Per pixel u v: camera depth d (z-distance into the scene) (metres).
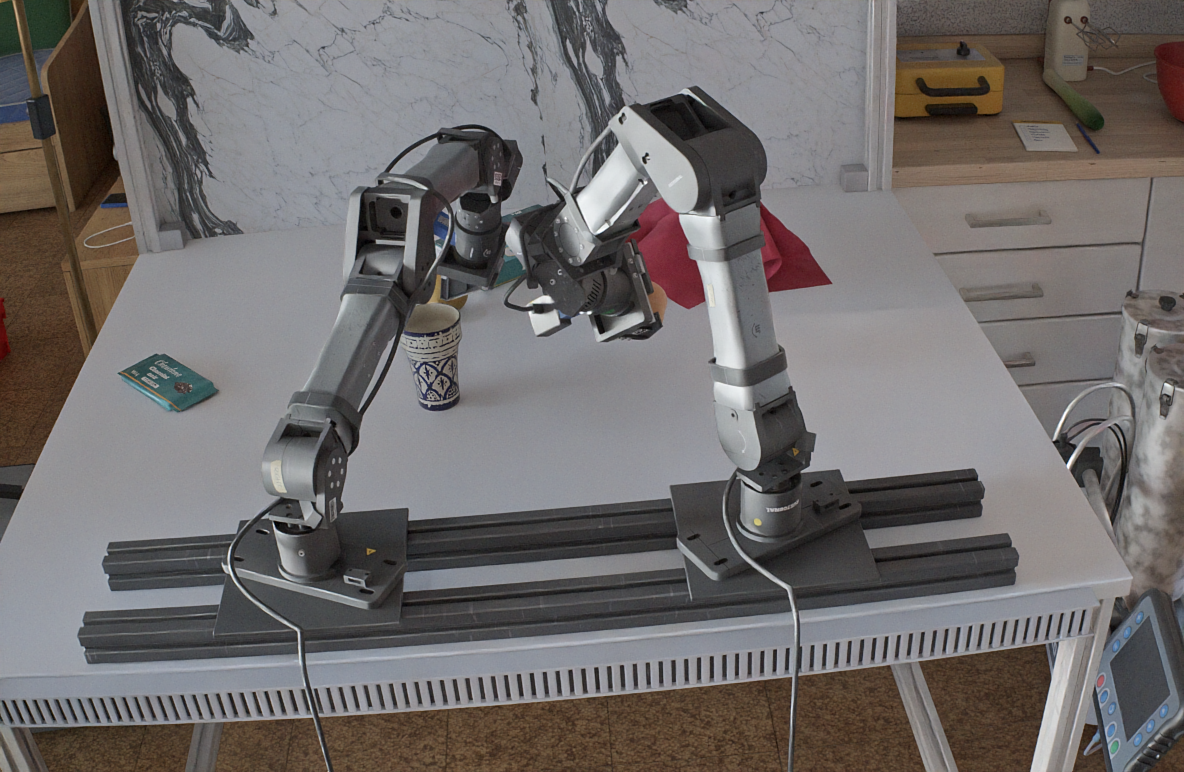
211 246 2.137
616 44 2.060
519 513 1.409
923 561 1.303
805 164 2.190
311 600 1.291
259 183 2.128
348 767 2.349
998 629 1.292
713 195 1.190
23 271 4.278
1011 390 1.638
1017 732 2.325
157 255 2.122
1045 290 2.475
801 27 2.067
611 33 2.050
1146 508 2.106
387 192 1.428
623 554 1.405
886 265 1.948
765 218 1.915
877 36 2.042
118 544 1.389
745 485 1.310
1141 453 2.086
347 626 1.256
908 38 2.784
